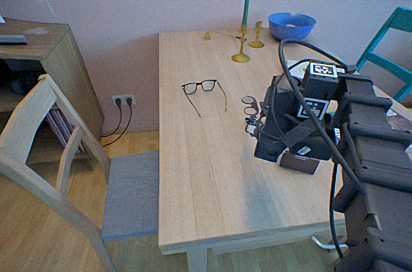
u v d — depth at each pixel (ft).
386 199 0.552
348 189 0.626
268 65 3.485
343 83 1.014
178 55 3.689
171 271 3.704
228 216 1.716
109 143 5.695
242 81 3.140
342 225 1.810
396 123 2.504
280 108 1.052
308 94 0.954
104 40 4.458
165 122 2.490
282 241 1.876
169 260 3.820
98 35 4.384
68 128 4.222
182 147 2.222
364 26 5.074
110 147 5.644
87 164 4.915
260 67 3.436
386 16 5.027
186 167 2.044
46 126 5.213
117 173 3.225
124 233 2.625
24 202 4.561
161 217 1.704
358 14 4.879
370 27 5.114
